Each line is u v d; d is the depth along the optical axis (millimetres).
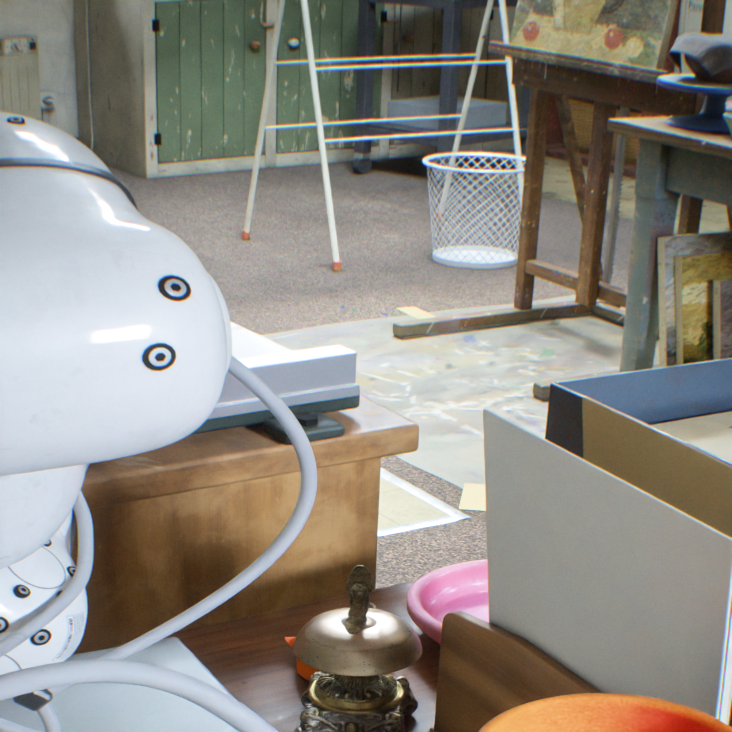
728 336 2895
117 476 953
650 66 2922
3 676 310
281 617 978
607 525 640
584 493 645
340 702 827
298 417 1002
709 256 2848
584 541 661
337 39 5282
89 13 5227
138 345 369
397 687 847
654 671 655
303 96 5365
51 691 622
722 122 2655
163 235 381
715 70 2577
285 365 997
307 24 3851
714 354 2915
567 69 3189
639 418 1018
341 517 1070
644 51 2923
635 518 620
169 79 5093
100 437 384
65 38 5383
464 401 3236
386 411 1058
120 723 825
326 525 1068
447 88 4961
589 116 5594
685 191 2719
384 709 828
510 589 736
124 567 1010
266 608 1087
